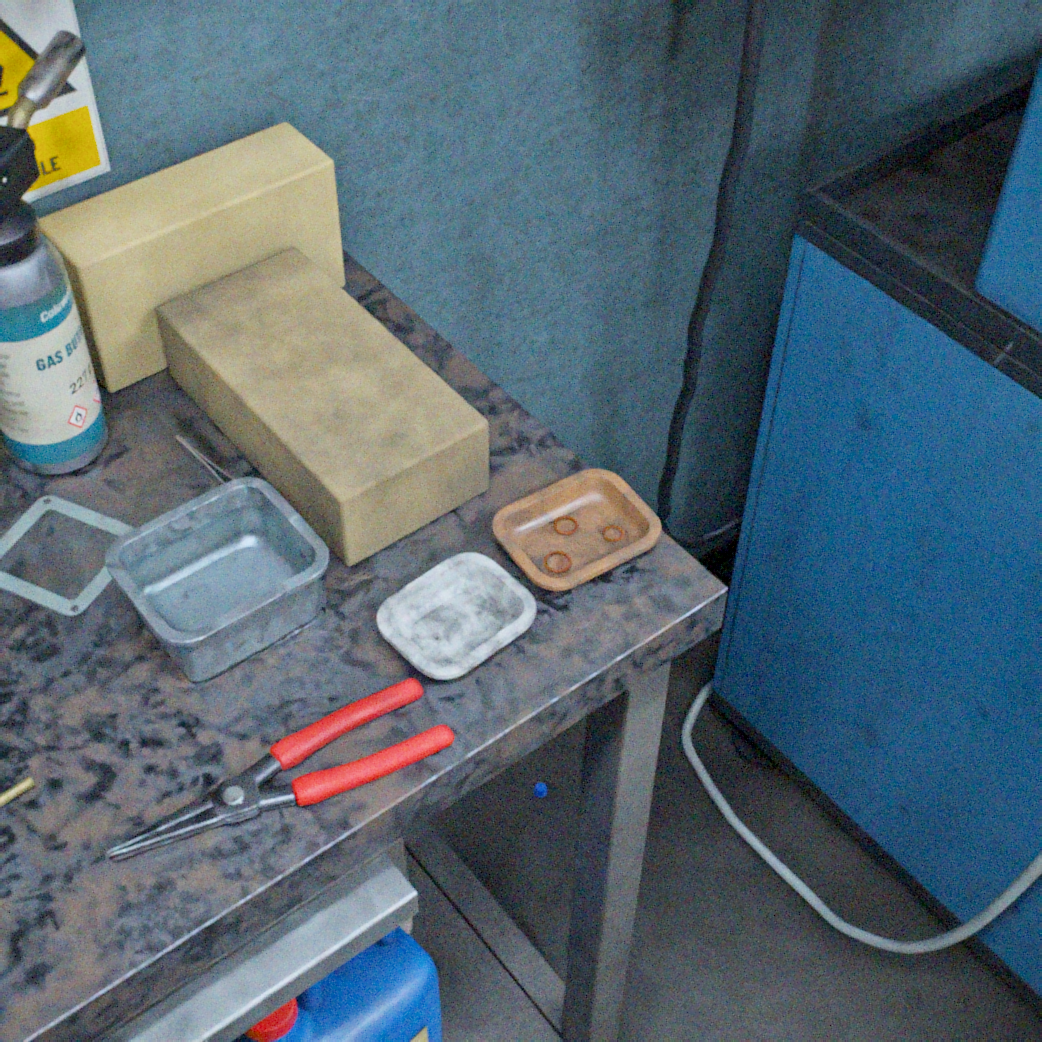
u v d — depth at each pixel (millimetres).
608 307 1504
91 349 1034
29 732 859
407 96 1165
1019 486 1271
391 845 907
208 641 855
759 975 1718
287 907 823
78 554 951
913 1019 1685
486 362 1431
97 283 986
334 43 1089
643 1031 1672
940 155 1403
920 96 1637
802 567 1588
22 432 965
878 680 1571
